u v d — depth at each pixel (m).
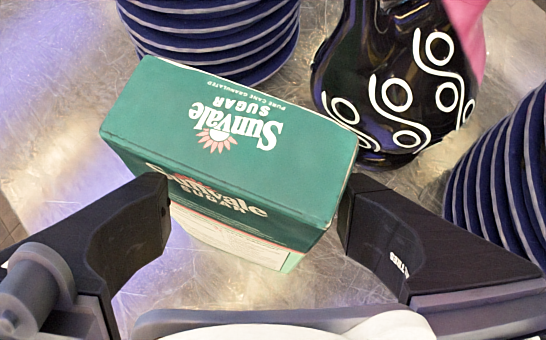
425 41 0.187
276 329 0.050
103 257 0.108
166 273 0.286
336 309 0.060
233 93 0.140
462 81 0.212
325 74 0.218
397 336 0.054
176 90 0.139
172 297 0.280
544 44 0.389
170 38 0.254
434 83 0.206
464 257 0.094
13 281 0.061
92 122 0.327
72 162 0.313
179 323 0.056
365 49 0.191
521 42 0.385
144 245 0.131
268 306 0.282
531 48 0.384
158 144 0.132
